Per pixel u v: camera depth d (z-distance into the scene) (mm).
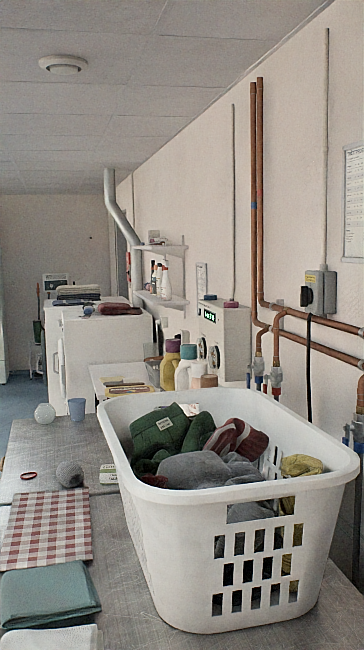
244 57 2084
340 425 1686
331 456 1041
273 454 1271
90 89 2477
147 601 1029
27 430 1980
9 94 2529
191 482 1148
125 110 2893
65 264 8045
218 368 2472
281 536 1041
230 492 855
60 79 2314
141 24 1742
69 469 1500
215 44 1937
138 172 5188
